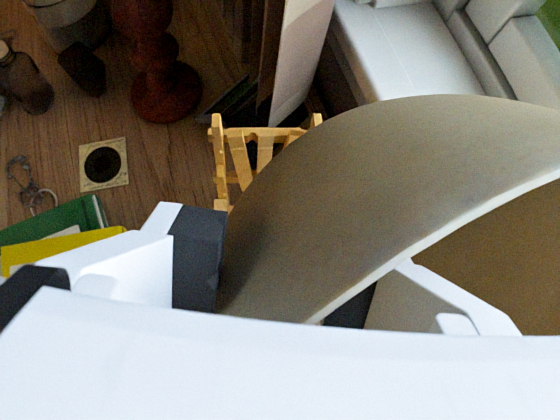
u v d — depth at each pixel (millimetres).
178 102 397
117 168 382
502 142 68
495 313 59
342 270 62
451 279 212
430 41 283
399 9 289
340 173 82
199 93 408
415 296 67
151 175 386
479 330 54
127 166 386
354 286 59
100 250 60
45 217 330
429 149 73
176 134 401
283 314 65
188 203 383
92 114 398
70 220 332
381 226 64
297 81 286
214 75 424
